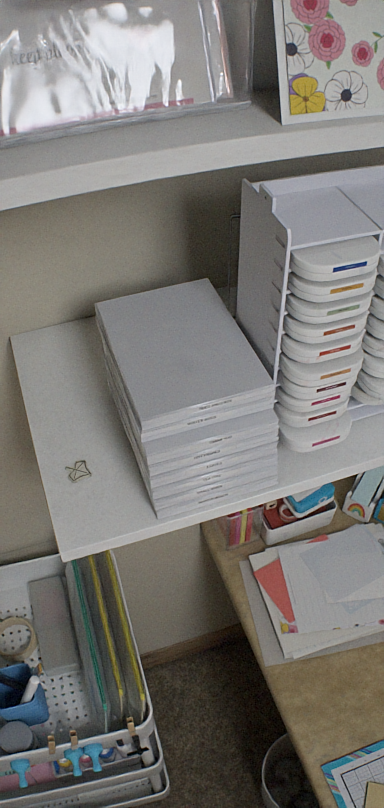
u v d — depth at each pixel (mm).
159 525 652
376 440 722
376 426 736
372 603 1189
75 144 375
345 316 564
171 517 658
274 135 380
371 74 388
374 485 1310
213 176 786
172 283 889
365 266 528
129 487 684
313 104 387
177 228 826
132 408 619
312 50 369
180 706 1766
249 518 1249
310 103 386
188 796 1591
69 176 358
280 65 370
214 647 1888
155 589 1519
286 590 1216
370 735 1038
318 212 560
